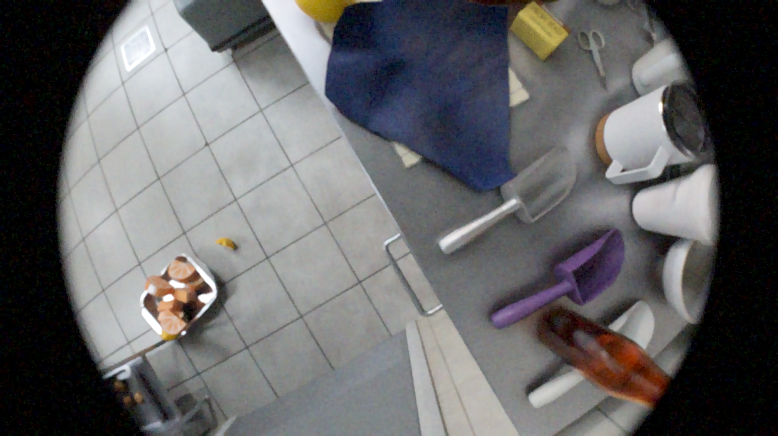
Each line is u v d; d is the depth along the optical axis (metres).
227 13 1.056
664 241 0.359
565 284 0.327
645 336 0.336
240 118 1.284
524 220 0.340
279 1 0.376
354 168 1.272
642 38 0.373
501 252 0.360
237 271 1.254
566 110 0.368
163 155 1.279
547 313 0.356
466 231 0.335
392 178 0.364
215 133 1.282
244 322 1.244
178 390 1.228
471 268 0.359
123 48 1.308
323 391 1.058
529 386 0.352
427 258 0.360
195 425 1.220
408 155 0.364
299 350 1.238
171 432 0.930
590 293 0.333
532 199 0.358
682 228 0.276
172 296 1.183
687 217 0.262
